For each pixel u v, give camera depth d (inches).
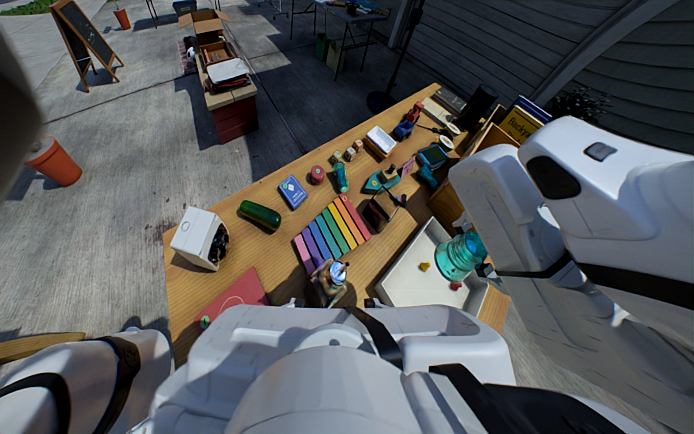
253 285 16.60
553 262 5.04
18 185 47.10
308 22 159.60
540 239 5.34
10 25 126.79
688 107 49.71
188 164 59.06
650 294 3.15
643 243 3.11
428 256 19.72
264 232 20.12
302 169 25.78
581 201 3.76
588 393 31.62
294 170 25.56
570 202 3.96
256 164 61.66
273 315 5.01
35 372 6.26
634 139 55.89
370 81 103.80
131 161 57.39
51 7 56.79
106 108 72.08
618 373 4.28
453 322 3.77
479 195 7.32
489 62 94.15
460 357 2.49
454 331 3.47
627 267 3.26
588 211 3.65
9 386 5.87
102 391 7.70
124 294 36.21
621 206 3.25
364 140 30.48
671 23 48.53
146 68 93.80
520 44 79.64
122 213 46.86
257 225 20.52
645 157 3.67
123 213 46.90
